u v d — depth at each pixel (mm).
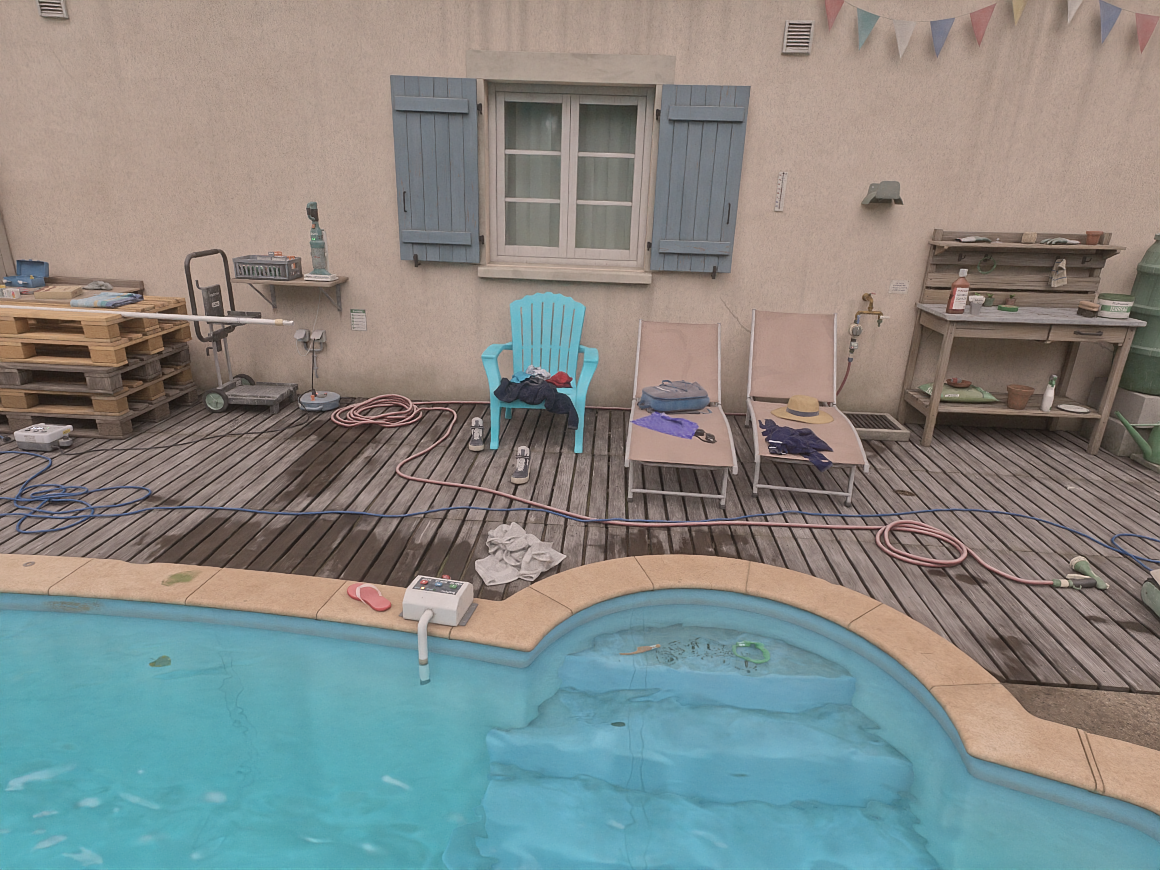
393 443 4509
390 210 4965
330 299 5037
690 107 4563
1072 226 4774
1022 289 4920
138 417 4720
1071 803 2140
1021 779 2174
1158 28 4396
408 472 4081
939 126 4617
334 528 3416
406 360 5316
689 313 5088
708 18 4484
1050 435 5085
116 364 4321
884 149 4676
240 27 4647
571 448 4530
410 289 5139
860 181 4745
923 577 3167
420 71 4669
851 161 4708
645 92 4773
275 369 5394
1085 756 2168
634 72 4596
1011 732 2245
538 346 4925
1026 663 2623
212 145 4891
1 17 4714
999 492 4094
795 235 4877
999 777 2197
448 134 4712
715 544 3391
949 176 4710
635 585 2959
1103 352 5032
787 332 4848
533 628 2654
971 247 4847
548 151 4943
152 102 4825
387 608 2731
